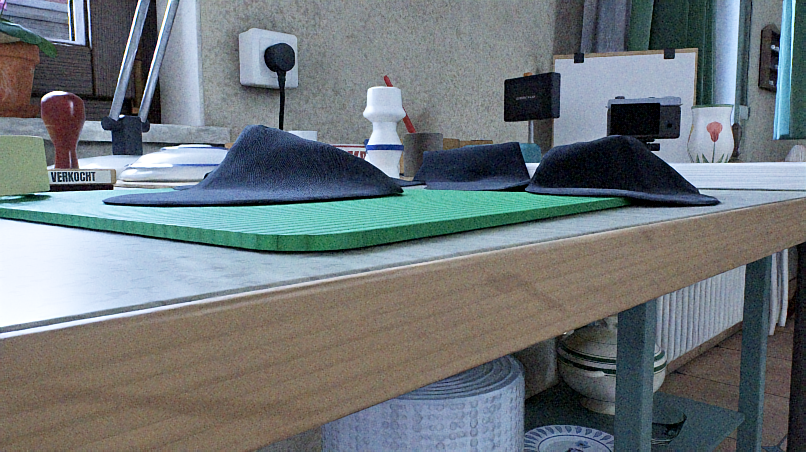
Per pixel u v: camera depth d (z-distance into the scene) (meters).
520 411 0.694
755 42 2.726
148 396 0.077
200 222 0.149
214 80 0.909
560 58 1.475
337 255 0.120
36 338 0.068
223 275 0.099
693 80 1.397
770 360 2.405
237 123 0.940
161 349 0.077
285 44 0.918
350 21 1.084
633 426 0.898
